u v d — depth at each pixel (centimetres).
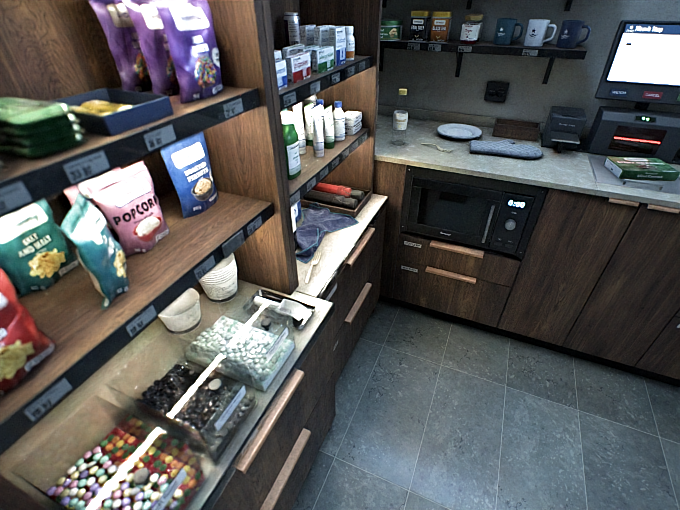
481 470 139.6
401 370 175.9
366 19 125.1
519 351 185.0
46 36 64.0
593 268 147.3
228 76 77.1
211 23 67.3
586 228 139.7
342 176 164.3
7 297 46.8
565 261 150.4
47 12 63.3
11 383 48.8
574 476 137.9
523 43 159.5
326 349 114.4
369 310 186.1
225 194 95.9
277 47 125.2
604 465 141.0
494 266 165.0
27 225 61.5
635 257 138.5
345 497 132.3
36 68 63.8
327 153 124.7
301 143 121.9
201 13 65.6
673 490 134.1
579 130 154.1
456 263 172.2
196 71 65.3
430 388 168.0
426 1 167.4
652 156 148.1
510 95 174.9
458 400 163.2
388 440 148.8
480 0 159.4
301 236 134.9
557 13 151.7
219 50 74.6
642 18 142.6
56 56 66.1
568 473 138.7
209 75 69.5
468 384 169.7
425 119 196.0
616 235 136.8
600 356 169.2
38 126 45.0
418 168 153.3
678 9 137.5
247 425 78.3
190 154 82.3
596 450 145.6
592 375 173.6
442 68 180.0
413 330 196.3
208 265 74.5
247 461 75.4
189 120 61.4
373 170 158.7
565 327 168.0
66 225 53.7
